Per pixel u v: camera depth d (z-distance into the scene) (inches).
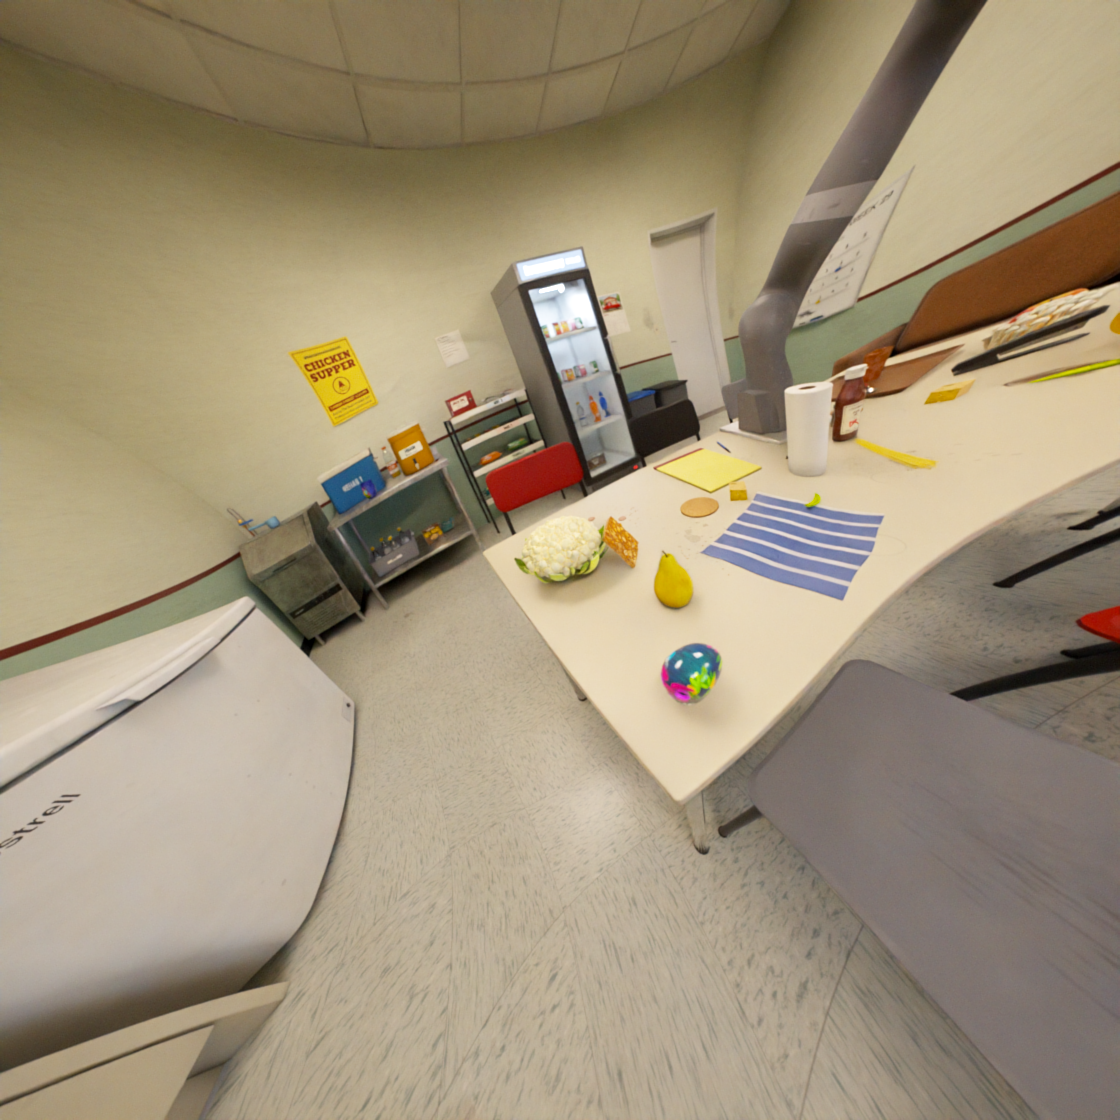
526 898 31.72
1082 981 15.55
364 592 111.82
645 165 103.15
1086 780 18.94
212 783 34.06
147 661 36.34
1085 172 85.58
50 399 72.60
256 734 39.13
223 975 33.83
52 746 29.42
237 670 41.14
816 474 31.04
